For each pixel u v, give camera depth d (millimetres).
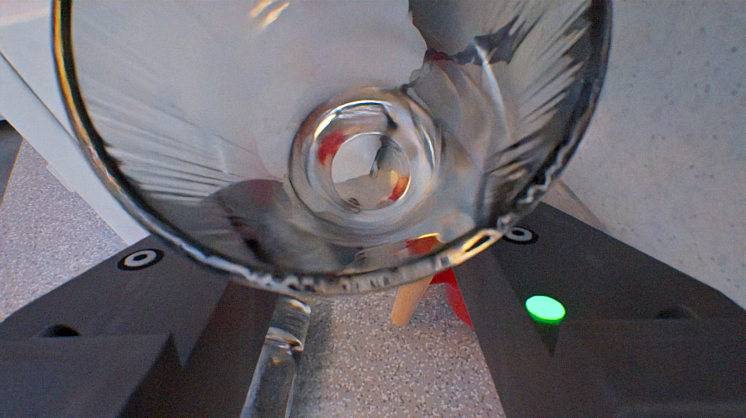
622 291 67
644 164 261
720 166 215
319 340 389
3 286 457
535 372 60
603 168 296
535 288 68
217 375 65
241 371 76
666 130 238
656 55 230
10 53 281
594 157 302
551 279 70
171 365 50
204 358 60
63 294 70
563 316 61
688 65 215
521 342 65
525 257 77
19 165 591
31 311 66
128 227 428
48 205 534
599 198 310
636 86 249
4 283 460
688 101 220
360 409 347
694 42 208
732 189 212
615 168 285
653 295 66
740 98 196
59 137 335
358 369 369
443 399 347
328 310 408
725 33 193
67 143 341
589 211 325
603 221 313
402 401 349
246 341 80
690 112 221
